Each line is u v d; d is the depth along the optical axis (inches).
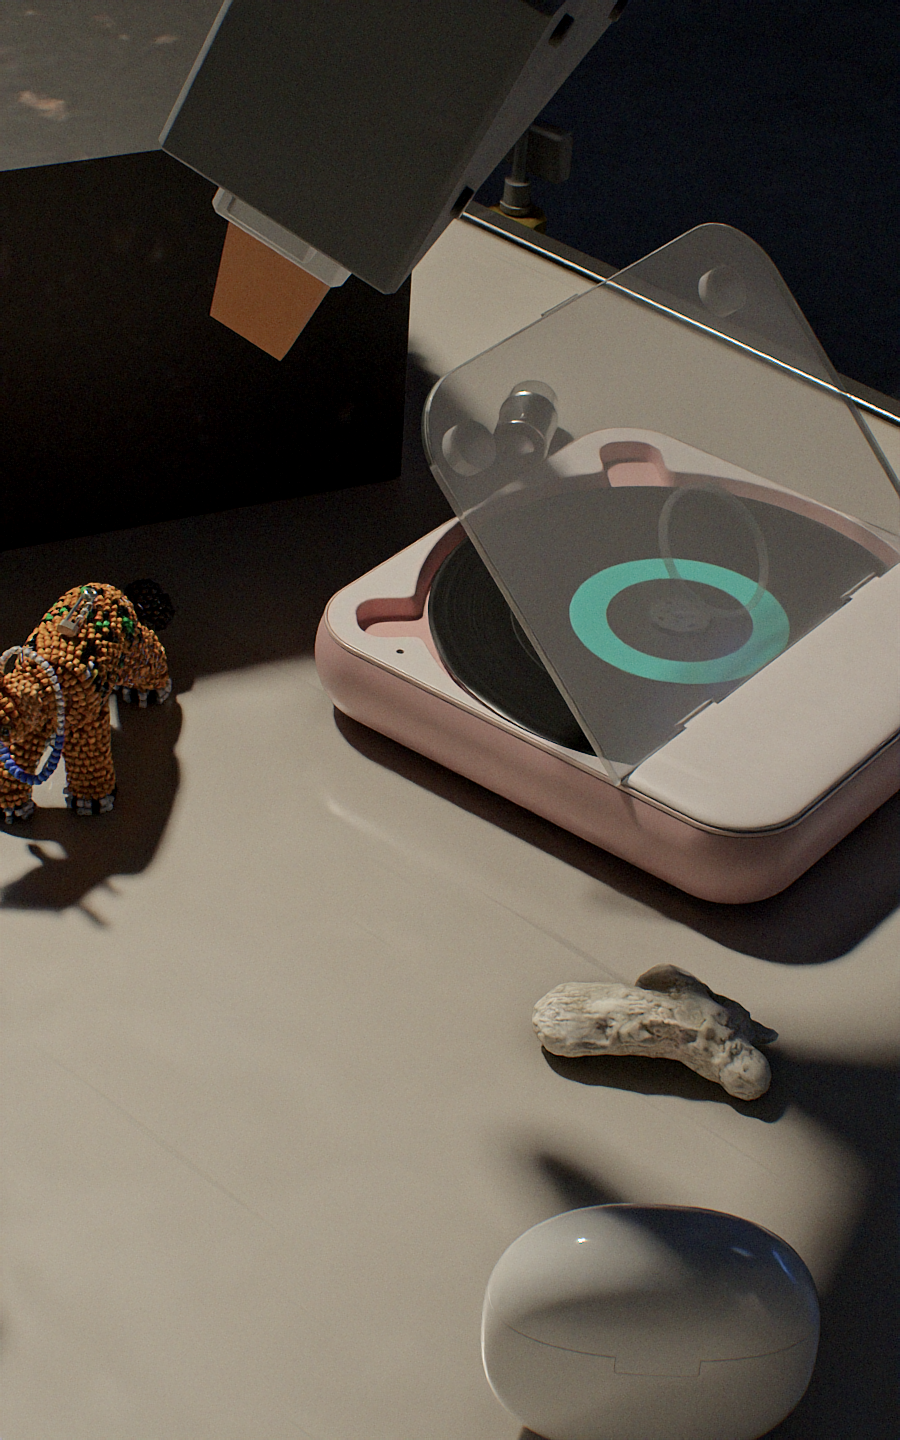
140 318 30.14
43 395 30.16
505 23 19.81
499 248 36.96
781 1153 24.57
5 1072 24.80
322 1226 23.62
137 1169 24.00
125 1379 22.26
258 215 21.43
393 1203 23.86
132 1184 23.86
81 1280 23.02
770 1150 24.59
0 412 30.06
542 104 23.38
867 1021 25.93
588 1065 25.28
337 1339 22.69
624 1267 20.86
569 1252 20.98
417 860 27.33
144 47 30.63
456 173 20.60
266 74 20.68
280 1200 23.82
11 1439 21.75
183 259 29.97
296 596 30.63
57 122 29.13
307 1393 22.25
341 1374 22.42
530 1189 24.07
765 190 109.25
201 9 31.47
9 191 28.78
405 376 31.85
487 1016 25.70
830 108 115.21
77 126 29.08
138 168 29.22
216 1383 22.28
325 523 31.75
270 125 20.89
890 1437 22.24
